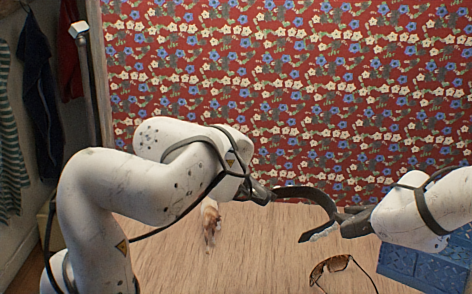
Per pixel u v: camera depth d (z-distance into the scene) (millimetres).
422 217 876
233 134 1011
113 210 747
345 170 1724
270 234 1655
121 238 771
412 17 1478
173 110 1682
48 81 2505
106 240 748
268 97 1630
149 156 827
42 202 2801
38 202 2754
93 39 1565
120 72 1638
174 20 1546
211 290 1441
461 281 1487
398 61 1540
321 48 1543
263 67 1587
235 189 1080
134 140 844
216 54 1582
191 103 1664
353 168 1718
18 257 2546
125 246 772
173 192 721
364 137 1663
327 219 1728
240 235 1649
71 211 734
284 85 1607
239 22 1531
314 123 1657
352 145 1680
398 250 1441
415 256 1418
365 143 1672
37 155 2650
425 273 1501
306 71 1580
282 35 1536
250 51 1568
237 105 1653
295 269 1519
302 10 1498
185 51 1587
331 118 1643
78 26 1360
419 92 1578
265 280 1478
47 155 2627
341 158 1705
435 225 869
